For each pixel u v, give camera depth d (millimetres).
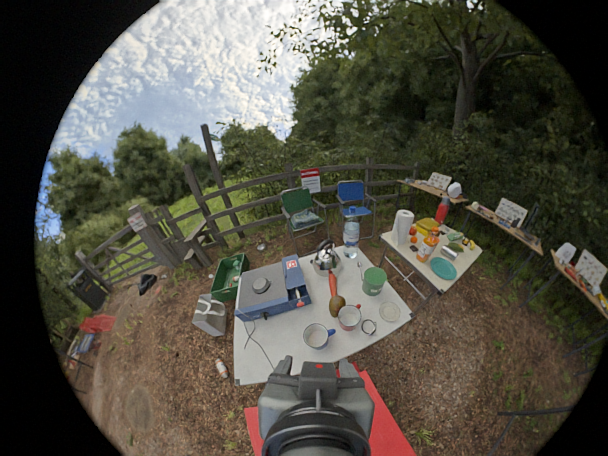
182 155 17079
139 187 5060
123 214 3173
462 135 1662
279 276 622
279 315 531
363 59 2860
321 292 624
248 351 394
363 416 55
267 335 456
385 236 959
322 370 89
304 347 423
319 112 9192
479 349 620
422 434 285
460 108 1491
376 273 568
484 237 1763
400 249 832
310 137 11672
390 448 134
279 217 2169
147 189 5992
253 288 548
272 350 408
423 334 906
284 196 1748
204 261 1701
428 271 660
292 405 58
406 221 757
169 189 7750
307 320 513
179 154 16058
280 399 62
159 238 1382
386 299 564
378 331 453
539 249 508
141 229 1093
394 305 523
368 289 564
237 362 351
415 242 848
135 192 4743
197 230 1581
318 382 73
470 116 1355
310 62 5931
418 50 1424
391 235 922
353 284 649
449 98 2622
